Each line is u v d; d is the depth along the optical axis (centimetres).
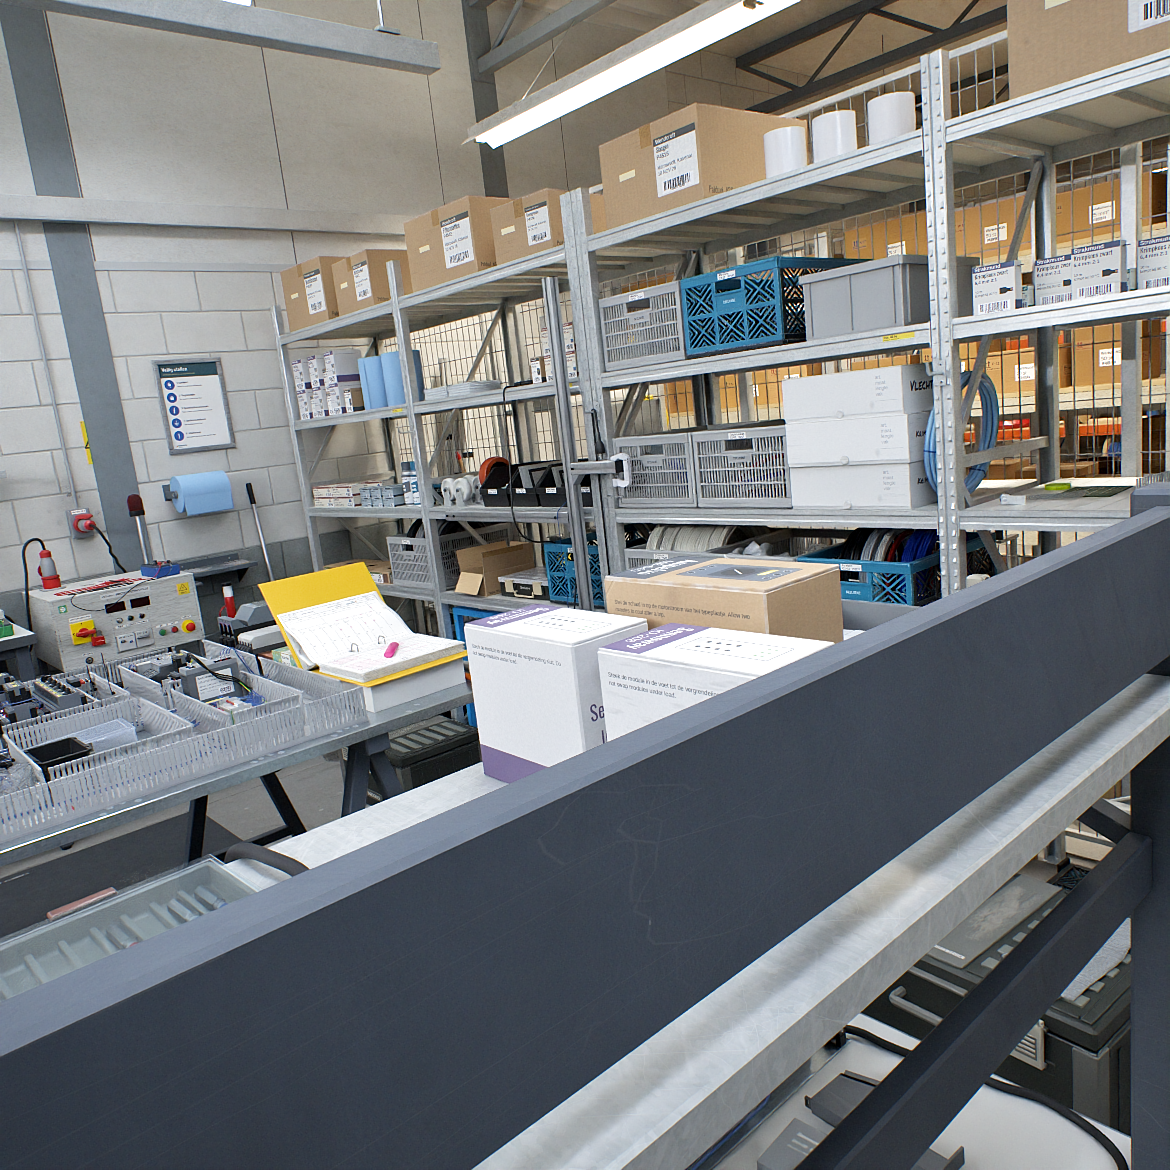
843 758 34.2
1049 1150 73.5
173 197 454.1
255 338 485.2
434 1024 22.9
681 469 293.1
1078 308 197.2
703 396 349.9
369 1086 21.8
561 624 51.6
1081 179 480.5
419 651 230.3
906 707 36.9
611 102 634.2
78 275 428.8
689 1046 31.0
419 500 418.4
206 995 19.1
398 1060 22.3
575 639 47.9
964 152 241.1
